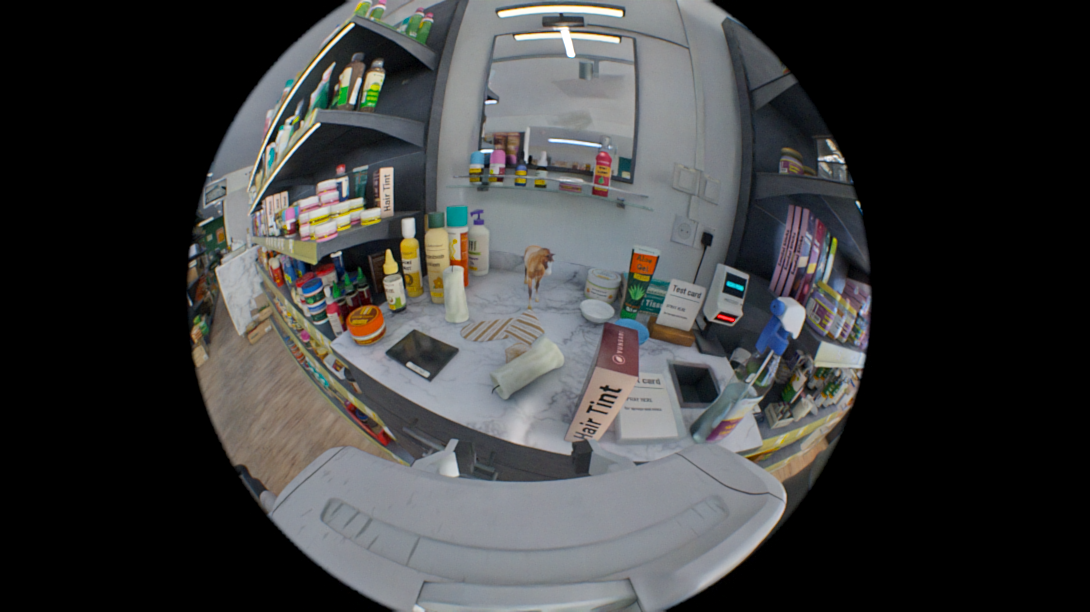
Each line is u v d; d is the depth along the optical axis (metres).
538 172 0.523
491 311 0.521
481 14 0.304
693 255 0.567
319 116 0.176
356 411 0.788
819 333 0.130
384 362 0.331
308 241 0.333
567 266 0.689
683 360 0.393
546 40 0.351
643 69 0.343
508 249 0.734
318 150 0.385
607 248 0.646
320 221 0.337
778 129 0.175
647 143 0.470
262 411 0.497
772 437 0.205
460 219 0.518
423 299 0.539
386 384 0.291
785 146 0.188
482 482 0.067
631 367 0.180
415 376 0.320
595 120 0.468
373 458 0.064
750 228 0.376
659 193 0.527
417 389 0.298
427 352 0.363
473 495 0.057
